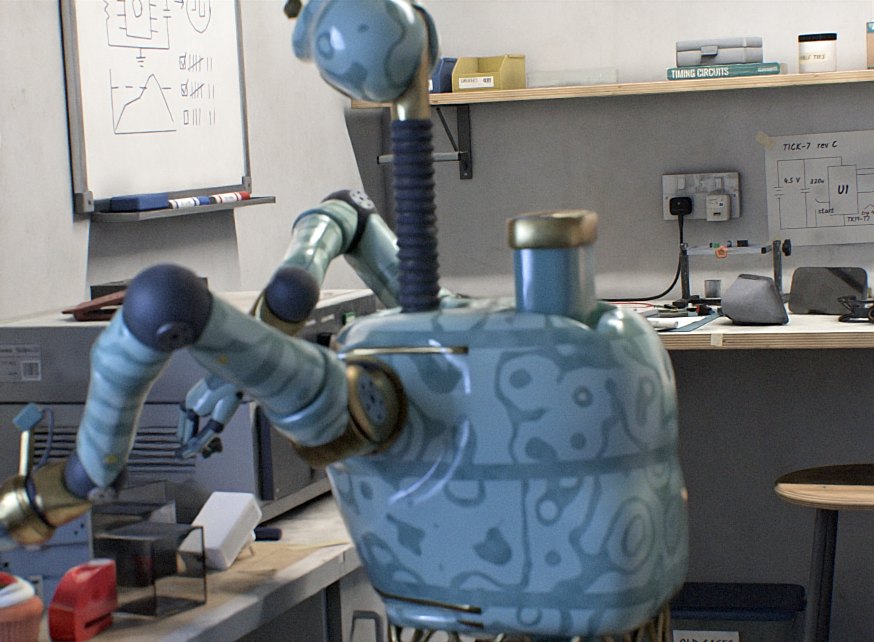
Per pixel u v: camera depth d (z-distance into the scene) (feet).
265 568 7.458
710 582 13.370
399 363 6.450
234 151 11.790
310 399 6.069
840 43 13.093
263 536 7.982
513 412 6.314
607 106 13.609
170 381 8.129
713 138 13.408
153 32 10.875
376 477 6.520
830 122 13.162
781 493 11.464
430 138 6.756
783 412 13.448
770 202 13.331
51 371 8.292
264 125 12.284
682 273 13.055
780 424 13.463
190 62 11.279
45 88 9.903
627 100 13.562
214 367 5.880
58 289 9.984
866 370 13.251
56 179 9.984
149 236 10.878
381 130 14.114
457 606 6.489
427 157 6.748
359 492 6.587
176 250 11.171
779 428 13.467
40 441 8.502
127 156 10.580
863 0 13.022
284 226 12.539
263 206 12.252
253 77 12.148
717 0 13.310
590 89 12.892
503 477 6.341
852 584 13.423
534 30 13.713
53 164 9.960
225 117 11.685
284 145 12.558
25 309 9.696
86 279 10.242
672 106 13.472
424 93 6.737
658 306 12.755
